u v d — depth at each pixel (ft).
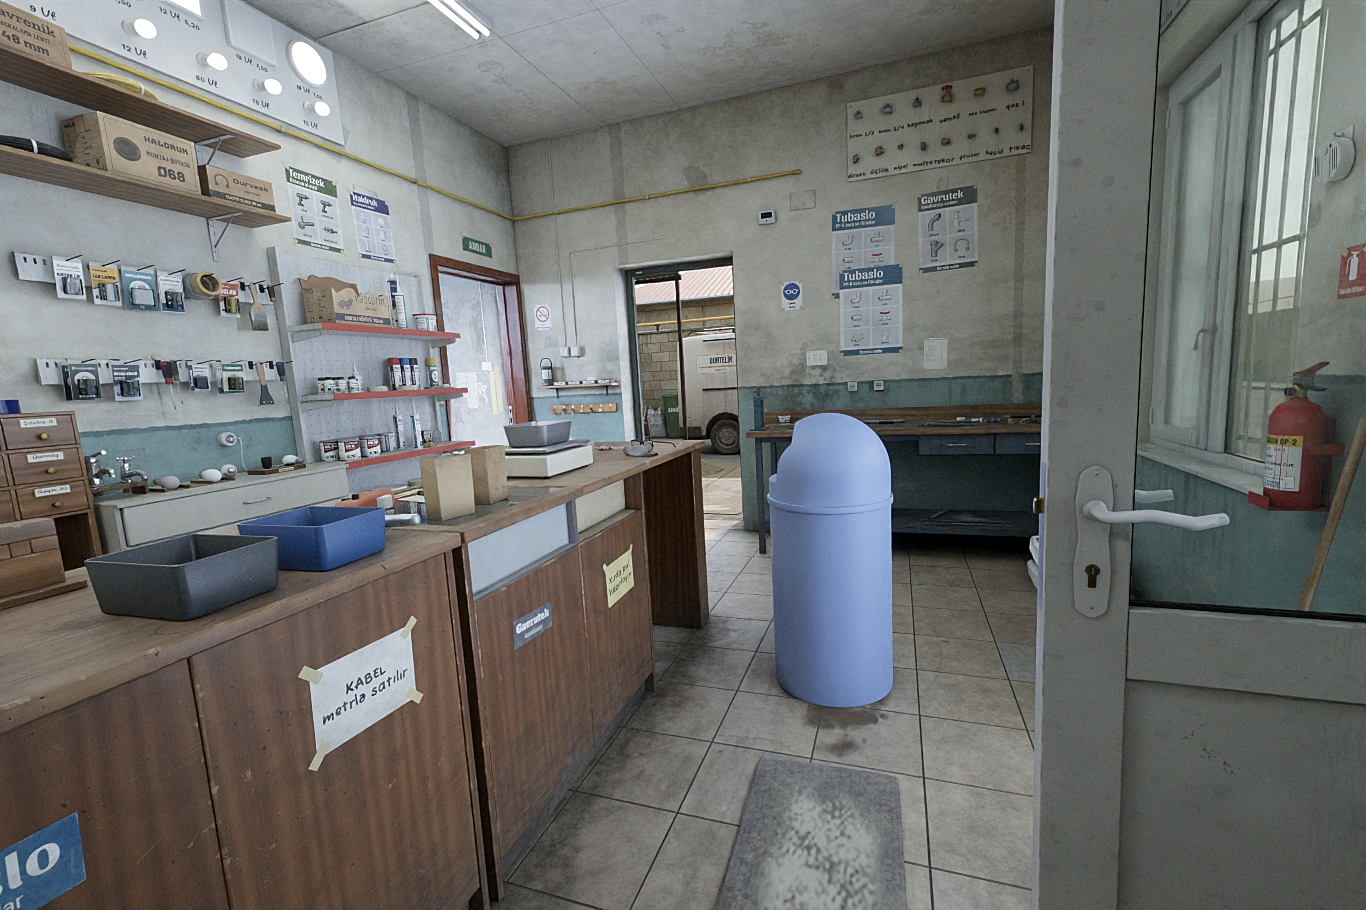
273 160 10.002
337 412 10.951
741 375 14.652
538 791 5.139
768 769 5.949
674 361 40.564
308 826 3.155
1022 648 8.219
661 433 40.035
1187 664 2.572
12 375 7.083
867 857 4.828
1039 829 2.882
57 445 6.753
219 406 9.174
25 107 7.223
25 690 2.157
